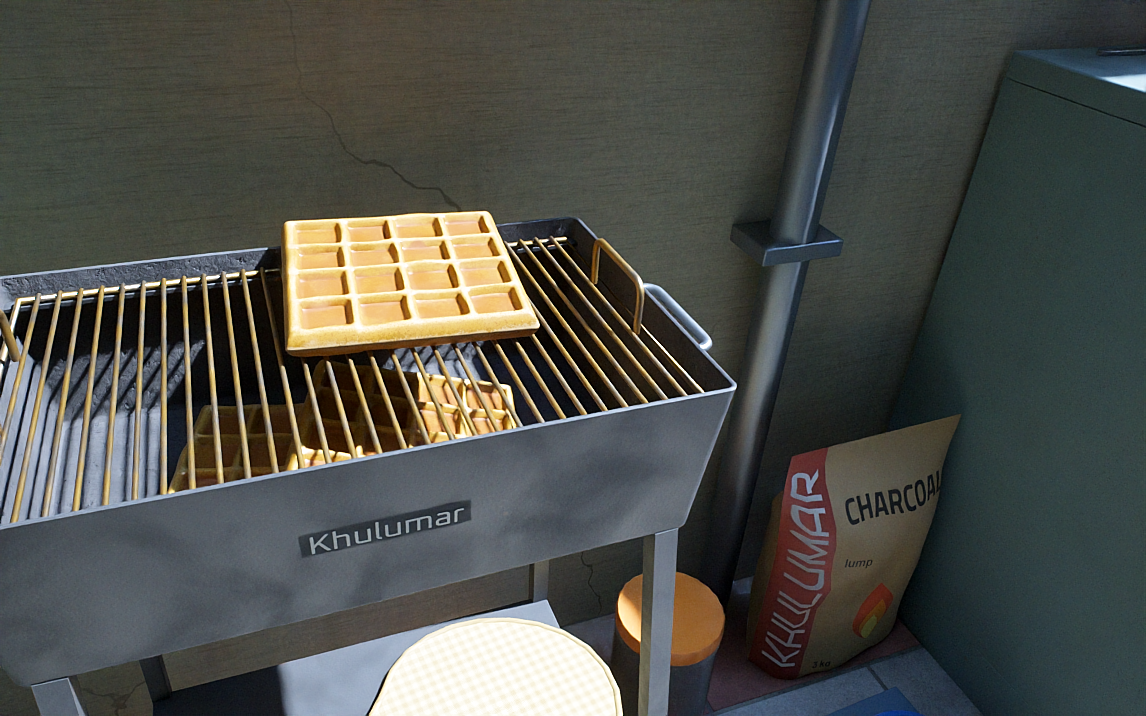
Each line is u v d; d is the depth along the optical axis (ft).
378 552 1.672
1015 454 3.401
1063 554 3.261
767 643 3.851
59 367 2.119
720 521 3.784
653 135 2.810
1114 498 3.019
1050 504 3.281
